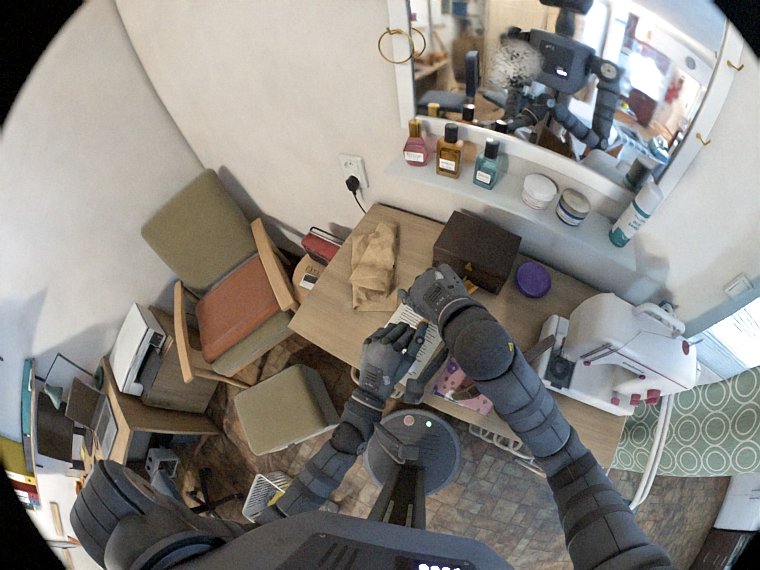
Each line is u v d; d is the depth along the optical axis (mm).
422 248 658
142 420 687
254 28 295
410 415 1043
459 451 952
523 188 401
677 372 221
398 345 379
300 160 739
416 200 683
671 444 266
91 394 516
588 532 109
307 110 528
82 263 543
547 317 544
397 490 617
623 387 349
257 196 1138
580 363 426
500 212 569
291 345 1463
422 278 377
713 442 140
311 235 936
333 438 350
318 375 1229
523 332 536
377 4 229
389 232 663
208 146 875
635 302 517
